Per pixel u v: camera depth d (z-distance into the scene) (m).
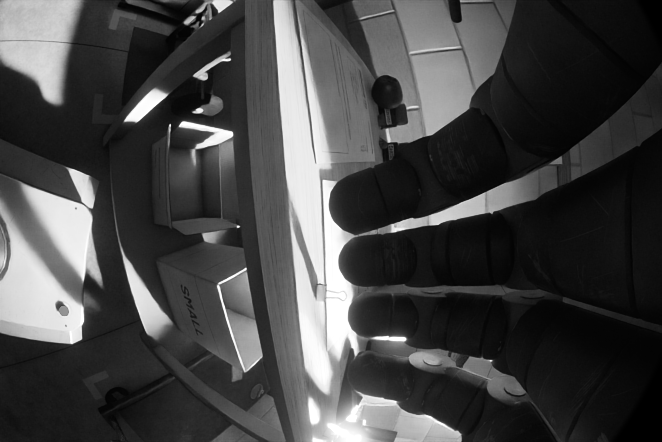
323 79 0.261
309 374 0.216
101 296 0.628
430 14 0.544
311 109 0.230
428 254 0.079
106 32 0.572
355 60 0.406
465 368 0.325
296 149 0.206
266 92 0.190
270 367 0.276
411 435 0.720
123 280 0.724
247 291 0.830
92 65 0.563
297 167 0.206
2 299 0.178
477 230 0.062
